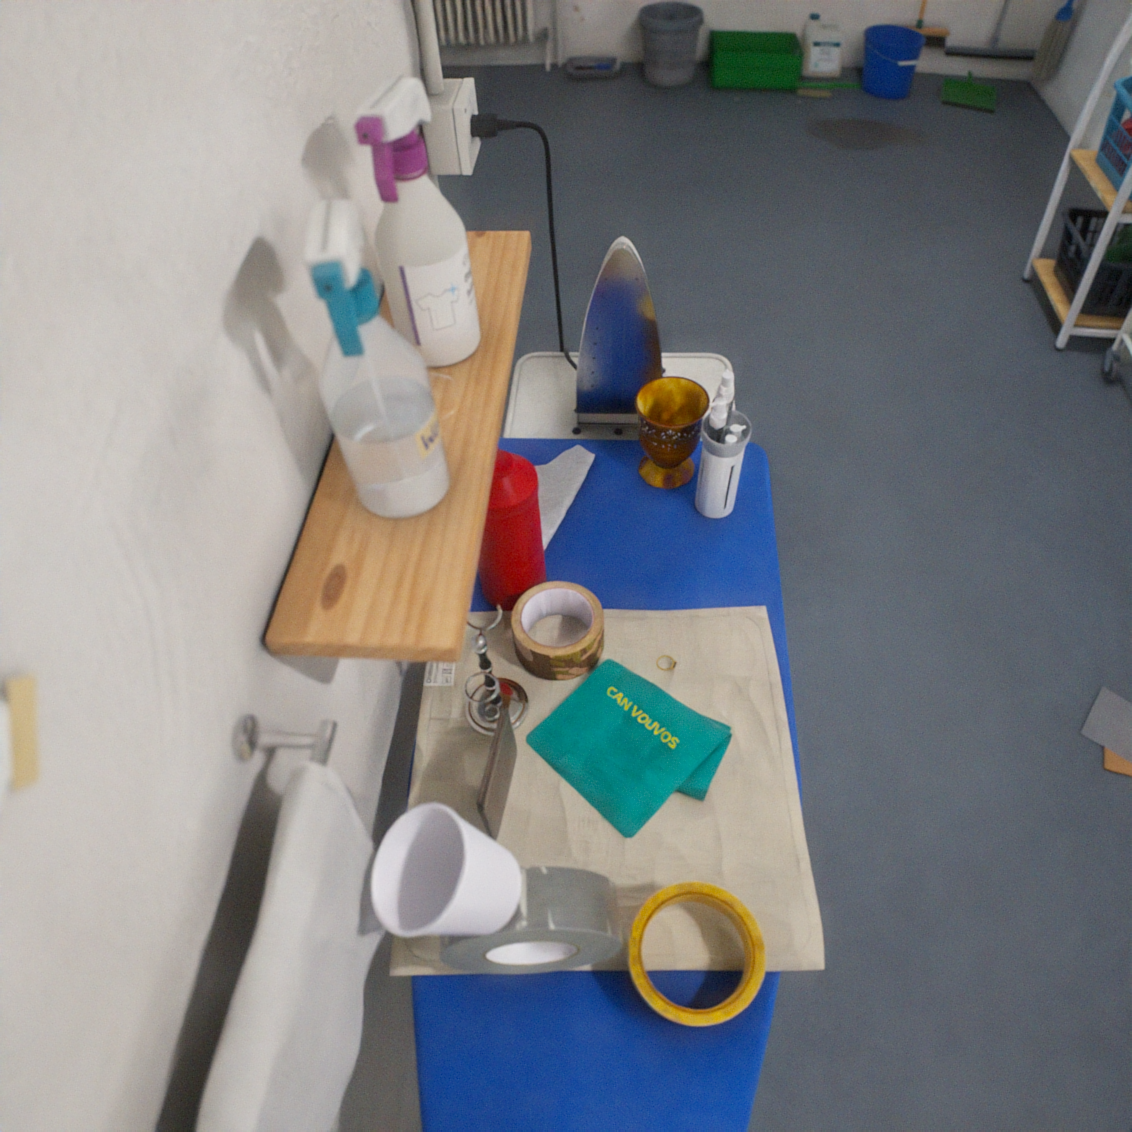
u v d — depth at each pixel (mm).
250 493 570
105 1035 402
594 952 682
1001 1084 1354
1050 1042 1387
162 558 462
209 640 516
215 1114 417
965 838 1639
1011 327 2600
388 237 663
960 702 1823
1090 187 3141
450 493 657
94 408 401
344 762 783
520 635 886
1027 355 2514
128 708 433
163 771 469
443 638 574
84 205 381
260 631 592
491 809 762
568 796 830
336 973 544
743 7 3718
